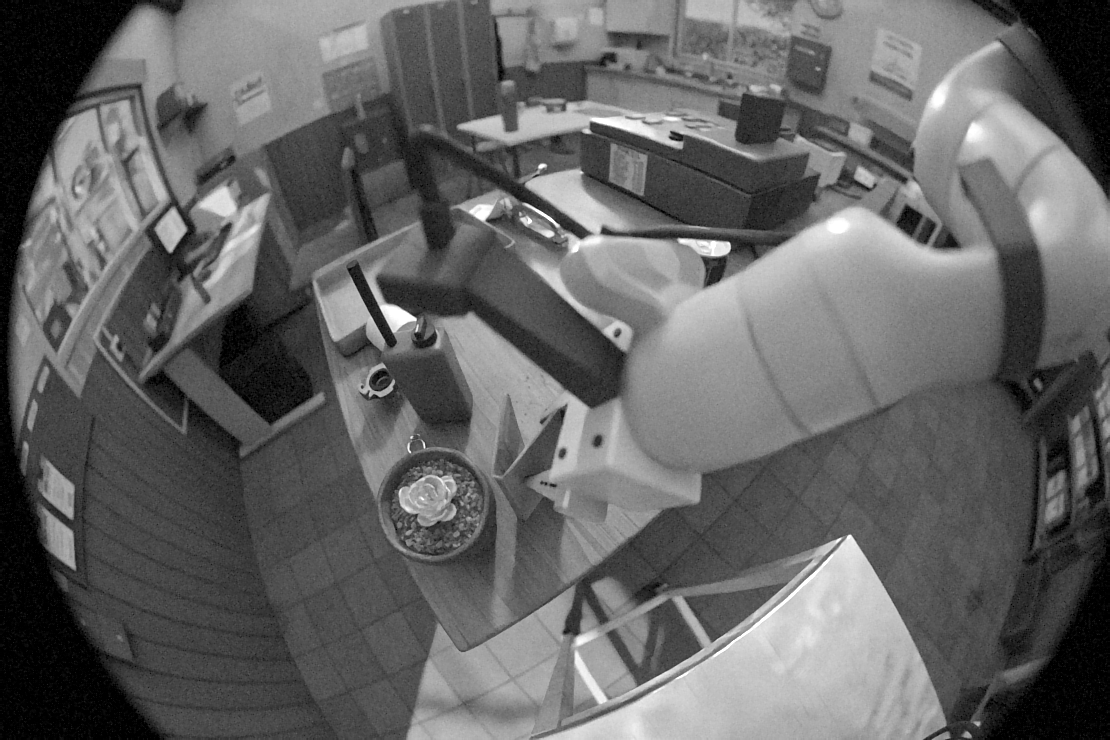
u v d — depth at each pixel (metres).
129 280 0.589
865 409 0.085
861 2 1.009
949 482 1.036
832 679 0.156
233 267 0.958
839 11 1.231
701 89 2.439
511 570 0.264
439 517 0.211
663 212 0.641
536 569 0.265
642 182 0.632
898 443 1.229
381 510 0.217
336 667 0.701
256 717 0.274
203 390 0.891
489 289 0.117
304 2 1.124
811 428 0.099
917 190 1.284
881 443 1.242
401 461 0.241
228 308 0.821
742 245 0.575
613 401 0.152
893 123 1.526
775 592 0.917
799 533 1.045
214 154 1.510
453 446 0.339
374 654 0.771
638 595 0.964
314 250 1.479
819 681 0.159
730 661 0.191
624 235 0.157
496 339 0.430
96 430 0.283
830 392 0.085
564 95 3.445
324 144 2.263
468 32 2.017
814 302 0.083
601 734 0.158
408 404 0.370
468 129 1.797
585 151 0.706
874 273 0.069
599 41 3.088
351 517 1.096
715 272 0.313
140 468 0.465
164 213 0.767
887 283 0.066
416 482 0.222
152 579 0.288
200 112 1.102
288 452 1.245
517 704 0.715
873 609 0.191
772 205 0.544
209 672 0.259
